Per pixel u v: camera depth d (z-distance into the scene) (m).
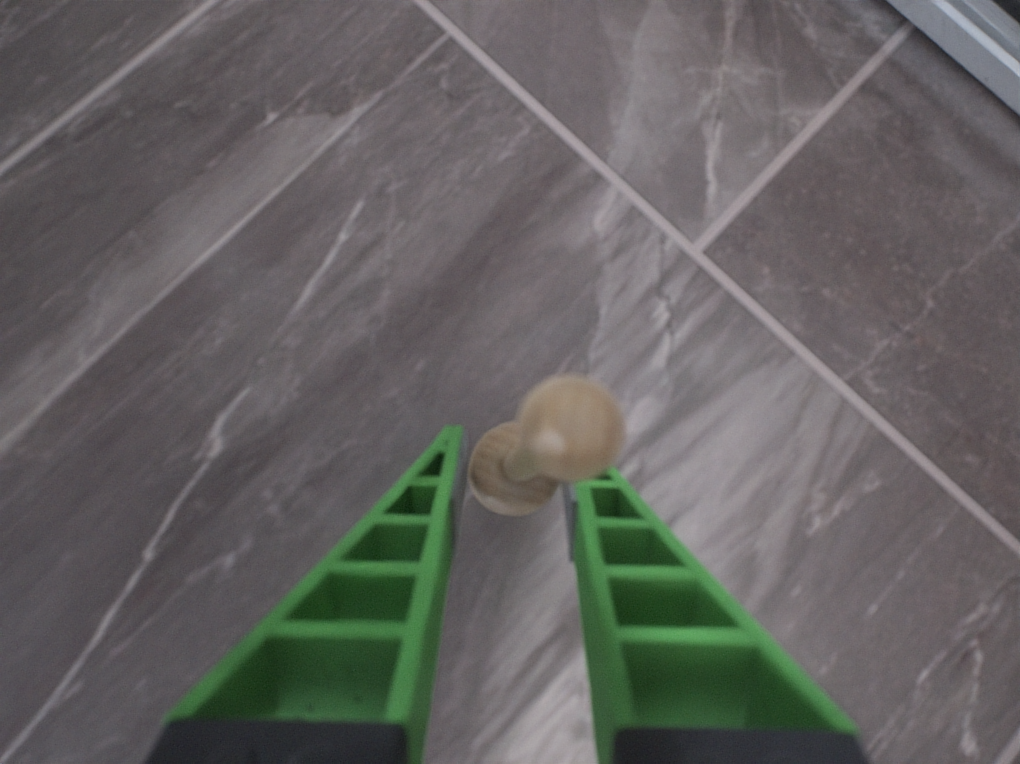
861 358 0.199
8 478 0.176
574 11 0.211
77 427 0.179
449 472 0.144
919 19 0.215
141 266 0.187
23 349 0.181
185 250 0.189
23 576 0.172
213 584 0.175
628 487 0.139
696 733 0.083
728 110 0.209
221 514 0.178
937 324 0.203
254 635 0.098
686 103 0.208
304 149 0.197
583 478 0.080
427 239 0.195
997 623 0.189
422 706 0.098
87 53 0.196
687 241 0.201
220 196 0.192
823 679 0.183
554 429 0.077
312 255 0.192
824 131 0.210
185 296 0.187
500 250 0.196
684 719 0.102
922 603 0.189
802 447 0.193
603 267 0.198
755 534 0.188
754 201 0.205
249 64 0.200
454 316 0.192
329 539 0.179
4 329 0.182
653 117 0.207
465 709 0.175
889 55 0.217
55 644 0.170
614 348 0.194
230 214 0.192
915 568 0.190
